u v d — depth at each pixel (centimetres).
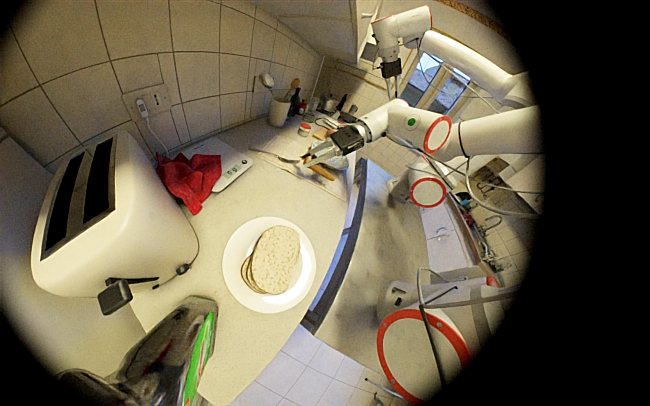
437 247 41.5
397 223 27.5
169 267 12.0
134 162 11.3
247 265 18.3
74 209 5.2
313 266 19.1
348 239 28.0
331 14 18.1
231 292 15.0
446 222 43.3
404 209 32.1
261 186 33.9
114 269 5.2
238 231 23.0
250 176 35.9
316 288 17.1
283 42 41.6
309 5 17.2
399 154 113.4
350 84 119.0
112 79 13.8
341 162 46.3
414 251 19.7
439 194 15.8
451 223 37.9
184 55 22.4
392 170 129.3
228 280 16.4
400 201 34.1
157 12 11.0
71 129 11.1
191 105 34.1
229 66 34.3
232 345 9.4
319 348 36.6
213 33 22.7
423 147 11.8
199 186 28.0
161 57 18.8
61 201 5.4
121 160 10.4
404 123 14.7
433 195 17.5
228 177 32.3
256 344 9.8
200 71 28.8
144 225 8.0
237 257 19.8
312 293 16.4
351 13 14.3
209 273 17.8
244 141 48.3
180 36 18.2
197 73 28.5
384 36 16.7
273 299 14.9
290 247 19.1
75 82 8.1
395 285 12.9
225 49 28.8
